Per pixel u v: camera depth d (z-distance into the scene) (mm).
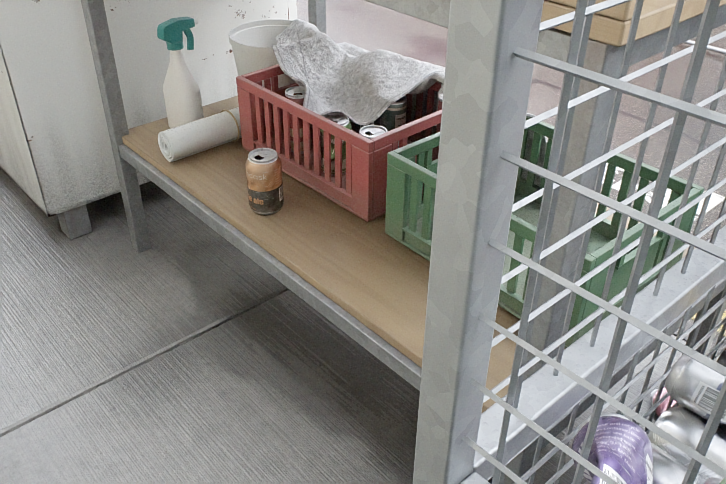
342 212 1351
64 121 1666
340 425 1331
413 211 1204
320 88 1526
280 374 1438
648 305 628
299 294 1211
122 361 1465
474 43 307
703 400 669
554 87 2680
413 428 1327
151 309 1601
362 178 1268
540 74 2786
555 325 792
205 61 1850
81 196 1779
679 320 1136
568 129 401
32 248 1792
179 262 1749
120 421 1335
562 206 707
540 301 779
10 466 1249
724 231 726
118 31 1660
